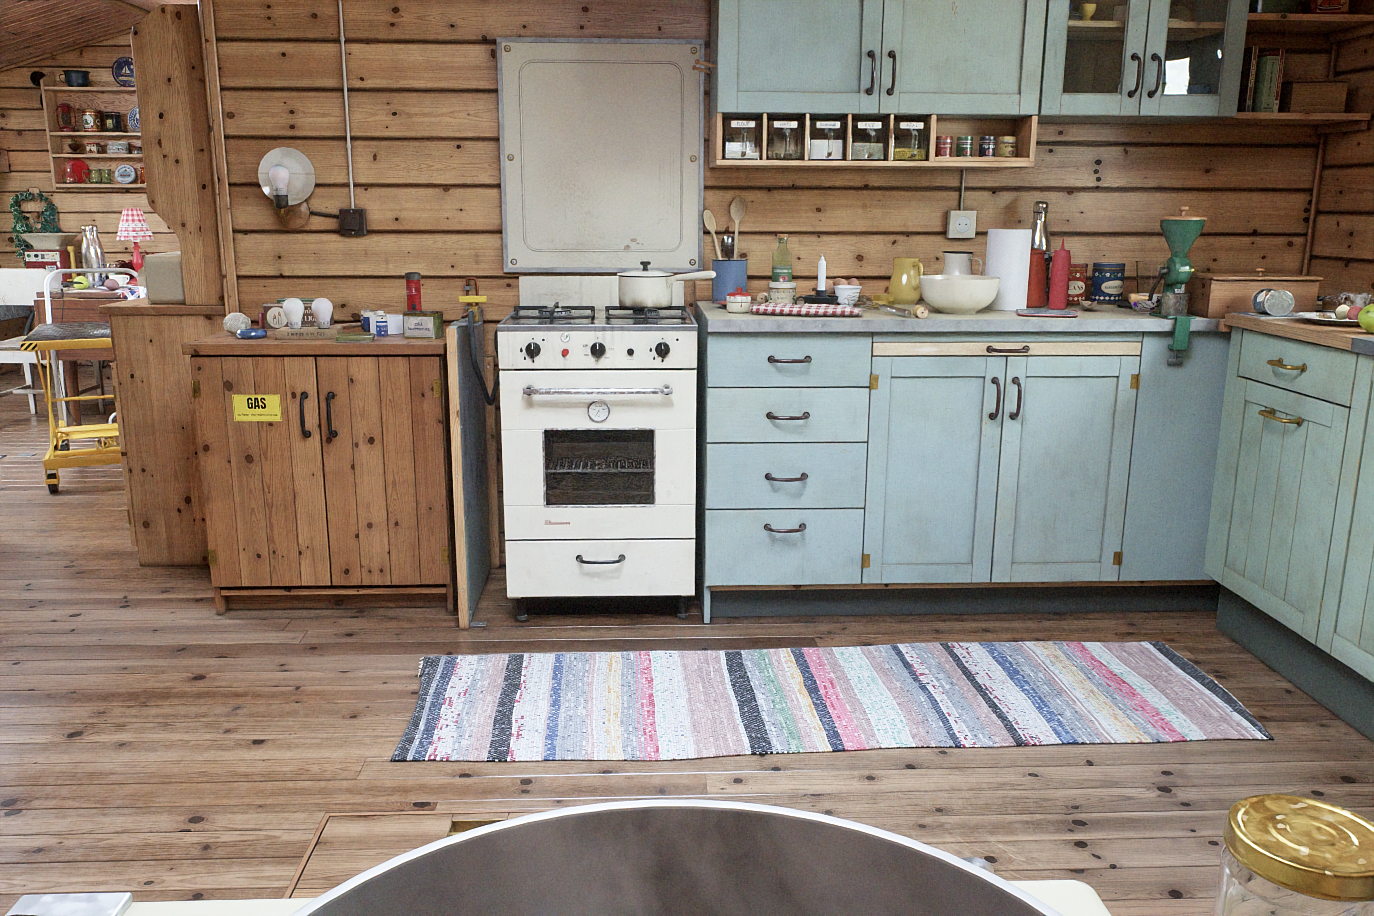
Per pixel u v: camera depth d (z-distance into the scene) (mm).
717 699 2705
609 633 3128
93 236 5865
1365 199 3315
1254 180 3533
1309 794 2292
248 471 3138
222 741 2494
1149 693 2749
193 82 3343
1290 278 3001
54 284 5120
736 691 2750
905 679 2823
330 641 3062
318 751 2451
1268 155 3517
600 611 3296
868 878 381
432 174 3413
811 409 3053
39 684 2783
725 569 3148
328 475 3151
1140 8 3109
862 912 381
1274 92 3268
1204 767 2400
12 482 4760
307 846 2091
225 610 3276
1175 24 3154
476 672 2853
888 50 3104
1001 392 3066
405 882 364
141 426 3575
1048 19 3105
